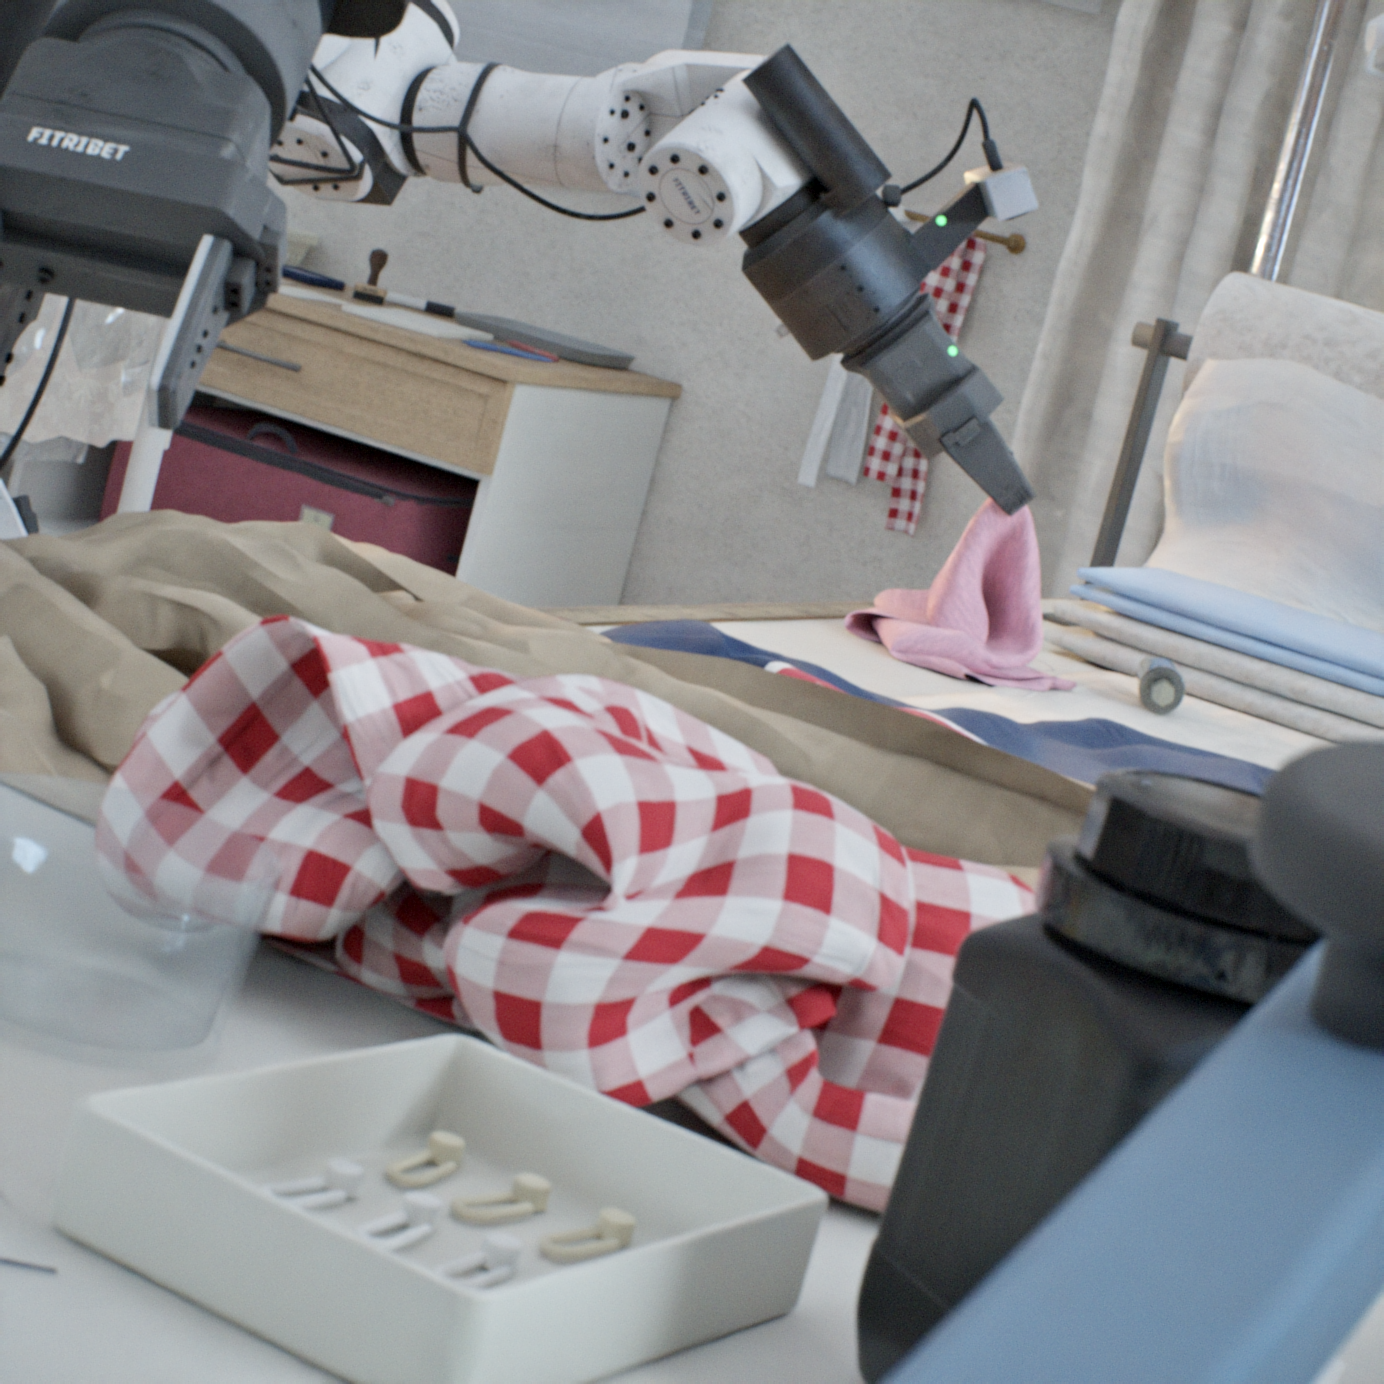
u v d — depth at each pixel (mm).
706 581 4936
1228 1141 401
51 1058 829
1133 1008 685
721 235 1883
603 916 875
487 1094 831
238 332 4700
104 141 1060
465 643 1303
